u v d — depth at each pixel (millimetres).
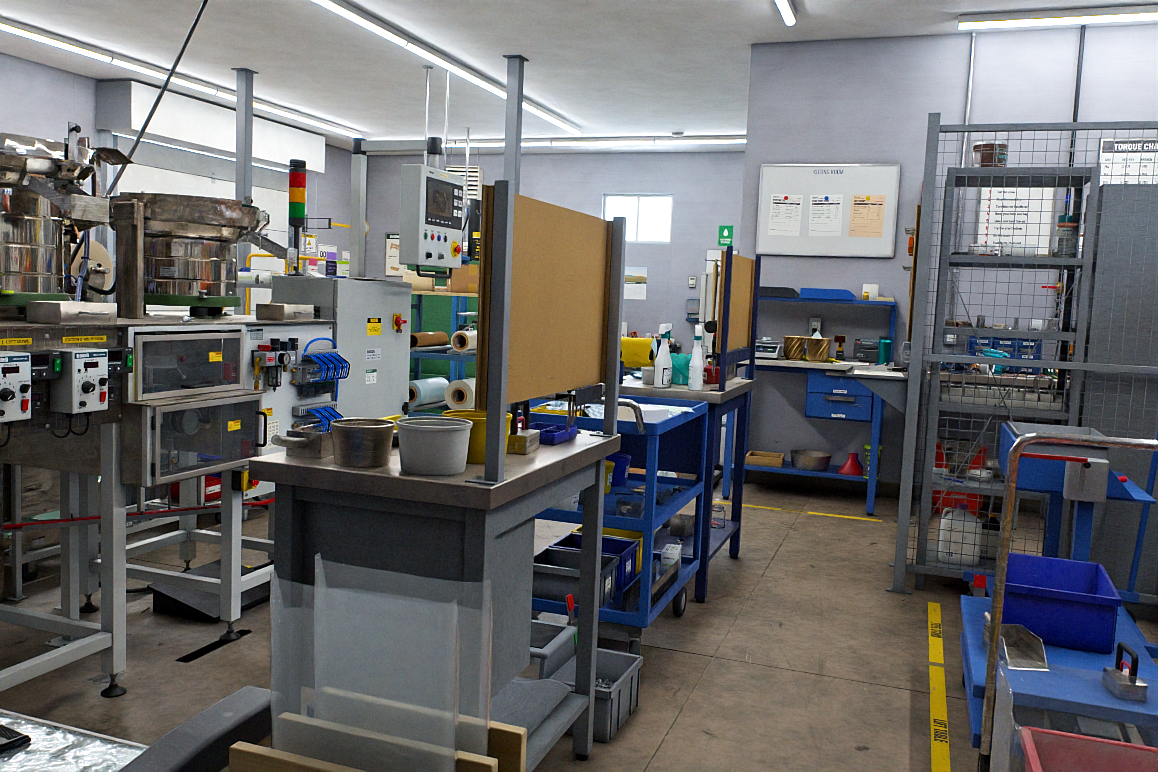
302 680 2103
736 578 4432
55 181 2745
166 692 2950
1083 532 3292
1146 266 3971
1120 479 3357
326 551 2058
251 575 3506
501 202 1807
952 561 4394
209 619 3578
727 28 6261
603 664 3019
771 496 6359
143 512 3357
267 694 670
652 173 11696
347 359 3956
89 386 2595
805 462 6301
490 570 1911
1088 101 5935
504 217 1807
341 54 7414
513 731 623
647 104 8818
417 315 5852
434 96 8870
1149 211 3894
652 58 7125
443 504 1910
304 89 8806
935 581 4523
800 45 6494
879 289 6434
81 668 3102
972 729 2551
